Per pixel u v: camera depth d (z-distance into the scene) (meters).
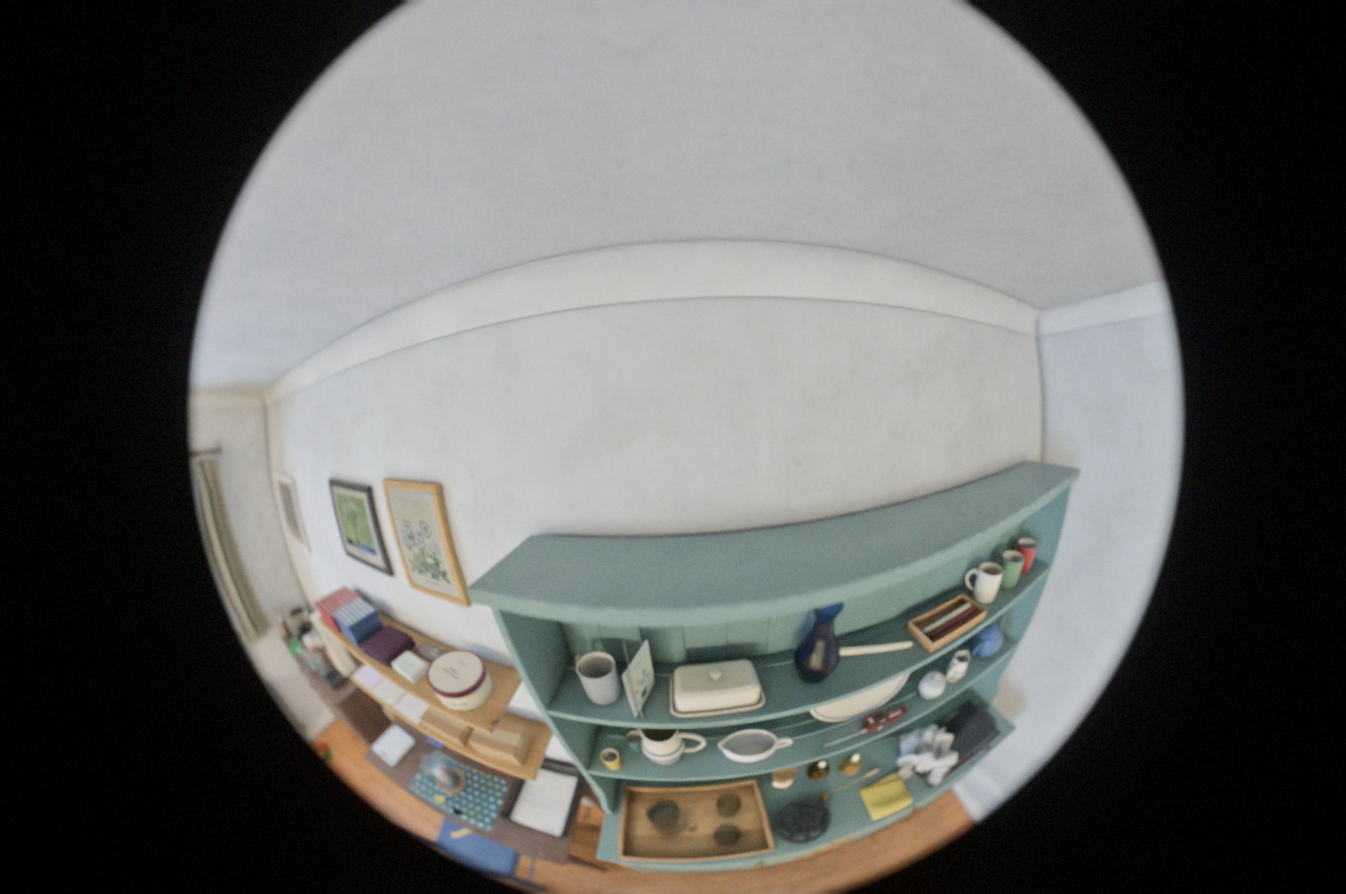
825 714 0.478
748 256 0.503
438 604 0.559
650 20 0.080
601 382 0.550
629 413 0.552
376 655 0.342
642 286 0.537
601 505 0.555
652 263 0.510
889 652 0.424
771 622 0.528
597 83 0.142
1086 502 0.314
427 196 0.209
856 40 0.073
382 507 0.551
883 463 0.559
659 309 0.548
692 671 0.443
